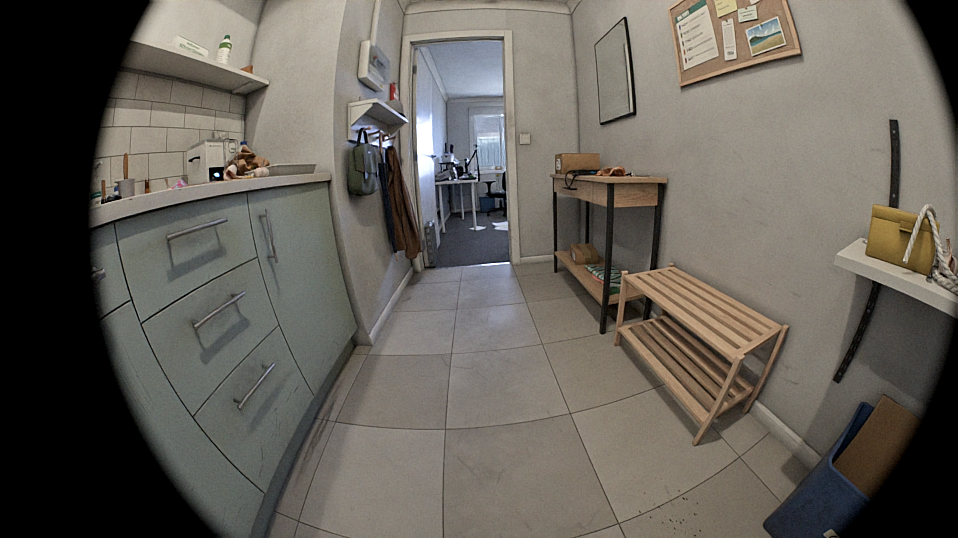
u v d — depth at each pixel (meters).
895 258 0.140
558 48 2.018
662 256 1.240
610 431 0.695
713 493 0.360
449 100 4.999
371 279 1.302
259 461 0.247
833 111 0.332
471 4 1.768
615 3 1.259
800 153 0.476
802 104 0.429
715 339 0.577
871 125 0.223
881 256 0.173
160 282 0.150
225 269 0.367
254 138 0.811
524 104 2.082
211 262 0.319
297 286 0.692
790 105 0.472
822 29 0.263
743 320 0.627
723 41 0.638
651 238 1.331
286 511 0.214
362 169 1.094
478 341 1.263
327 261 0.925
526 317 1.489
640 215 1.424
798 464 0.287
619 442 0.643
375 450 0.574
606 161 1.776
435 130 3.778
